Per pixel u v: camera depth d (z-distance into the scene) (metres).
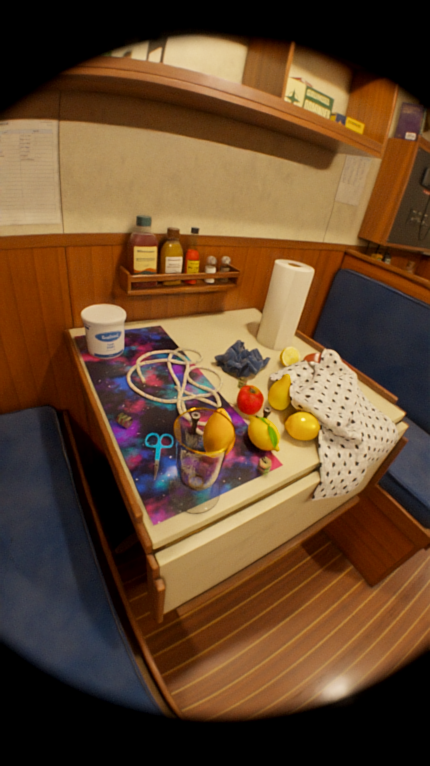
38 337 0.866
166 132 0.730
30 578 0.565
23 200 0.653
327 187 1.105
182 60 0.632
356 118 0.916
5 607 0.503
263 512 0.534
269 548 0.734
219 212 0.946
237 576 0.700
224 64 0.683
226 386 0.783
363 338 1.354
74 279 0.831
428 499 0.883
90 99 0.598
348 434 0.632
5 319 0.786
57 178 0.665
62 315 0.870
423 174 1.135
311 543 1.208
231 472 0.559
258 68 0.670
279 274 0.864
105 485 1.209
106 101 0.618
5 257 0.703
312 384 0.718
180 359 0.851
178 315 1.090
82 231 0.770
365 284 1.286
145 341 0.903
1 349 0.823
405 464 1.004
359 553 1.104
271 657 0.855
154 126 0.707
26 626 0.485
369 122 0.884
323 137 0.794
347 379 0.743
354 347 1.405
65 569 0.592
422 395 1.172
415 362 1.171
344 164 1.078
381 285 1.224
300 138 0.895
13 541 0.618
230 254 1.059
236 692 0.758
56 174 0.659
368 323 1.319
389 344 1.252
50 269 0.781
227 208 0.951
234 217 0.983
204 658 0.833
